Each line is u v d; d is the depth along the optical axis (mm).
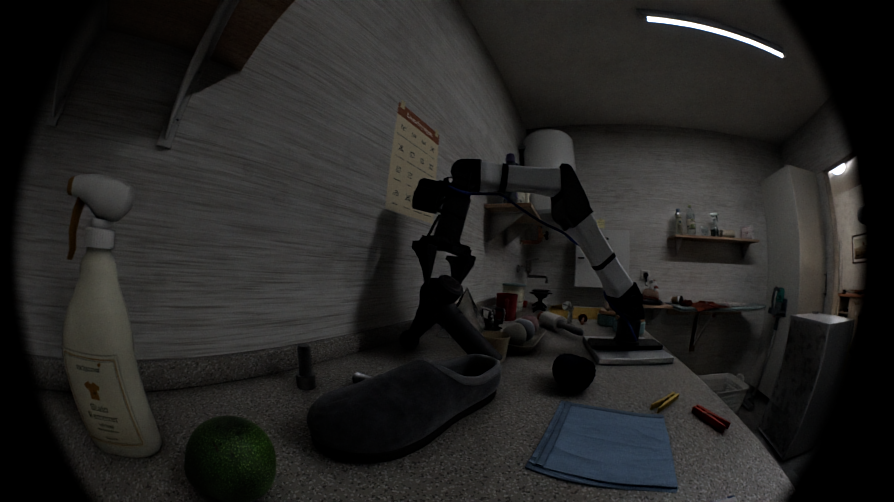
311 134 370
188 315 208
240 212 279
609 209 1778
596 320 855
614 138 1742
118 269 118
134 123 109
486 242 1149
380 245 546
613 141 1749
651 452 134
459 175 496
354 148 461
